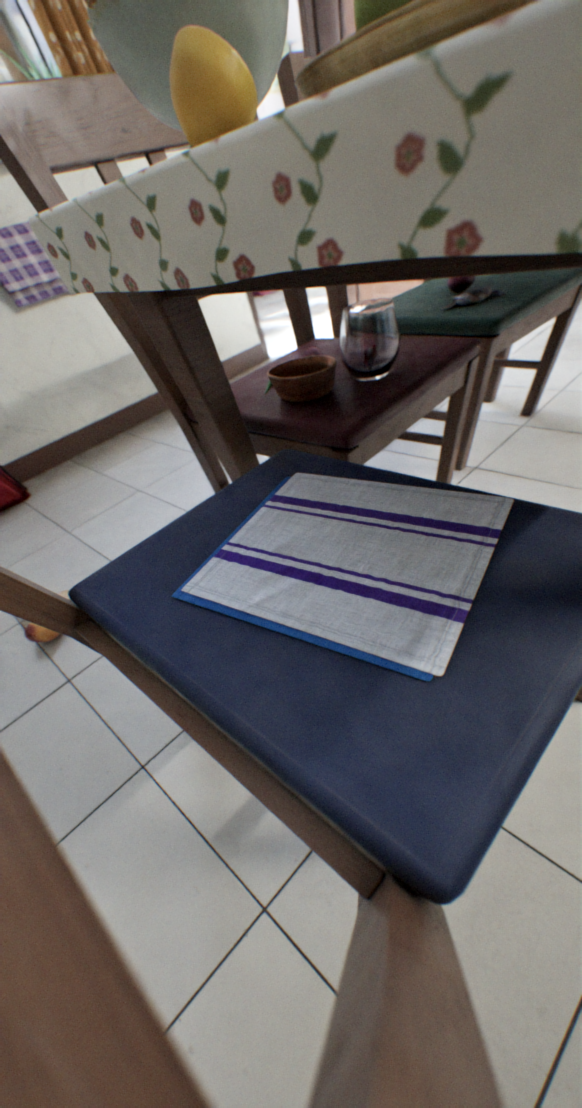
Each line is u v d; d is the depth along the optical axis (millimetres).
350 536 361
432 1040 94
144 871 543
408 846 194
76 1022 65
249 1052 410
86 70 1000
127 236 299
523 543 319
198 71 240
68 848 583
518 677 243
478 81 139
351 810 210
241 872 521
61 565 1104
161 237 280
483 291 790
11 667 864
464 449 982
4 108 413
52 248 368
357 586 317
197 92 247
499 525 334
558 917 435
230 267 263
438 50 139
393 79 151
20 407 1413
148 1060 65
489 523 338
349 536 362
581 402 1176
